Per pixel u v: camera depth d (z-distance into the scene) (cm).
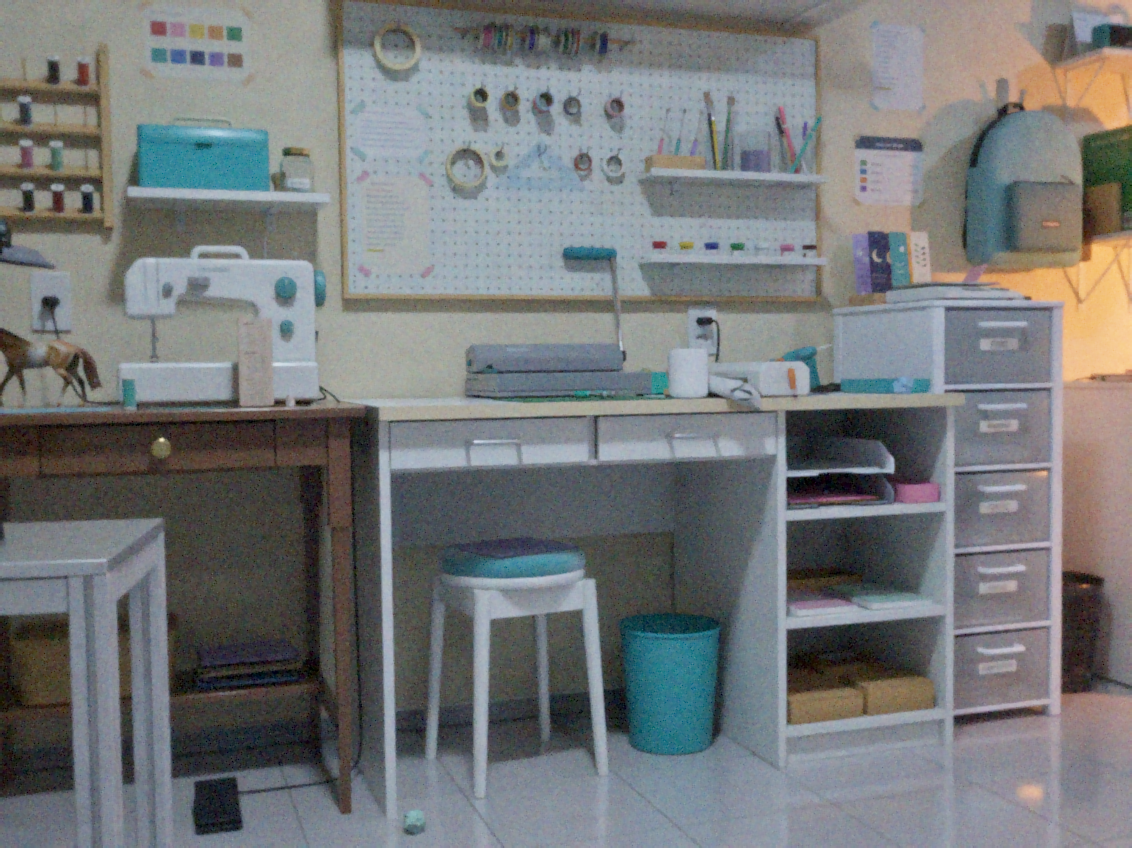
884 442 280.3
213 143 242.8
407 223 270.9
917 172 315.1
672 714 256.8
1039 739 265.8
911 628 272.4
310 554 263.3
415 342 275.1
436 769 250.9
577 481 285.4
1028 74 324.7
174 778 247.4
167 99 256.0
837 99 306.7
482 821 222.0
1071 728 273.5
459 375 278.7
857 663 278.3
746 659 261.1
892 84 311.6
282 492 267.1
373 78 267.4
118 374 222.4
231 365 228.4
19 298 248.6
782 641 247.8
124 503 256.8
